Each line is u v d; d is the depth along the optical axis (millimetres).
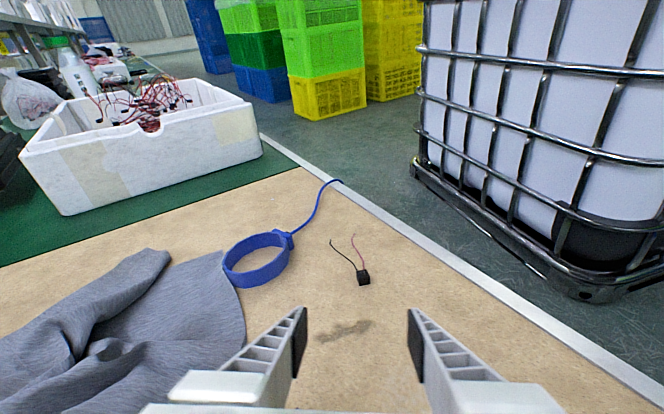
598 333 992
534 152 1104
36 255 361
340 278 280
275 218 374
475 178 1469
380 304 251
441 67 1471
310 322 243
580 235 1024
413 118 2991
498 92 1188
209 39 6784
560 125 989
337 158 2375
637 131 816
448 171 1683
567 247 1094
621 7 774
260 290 278
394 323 234
